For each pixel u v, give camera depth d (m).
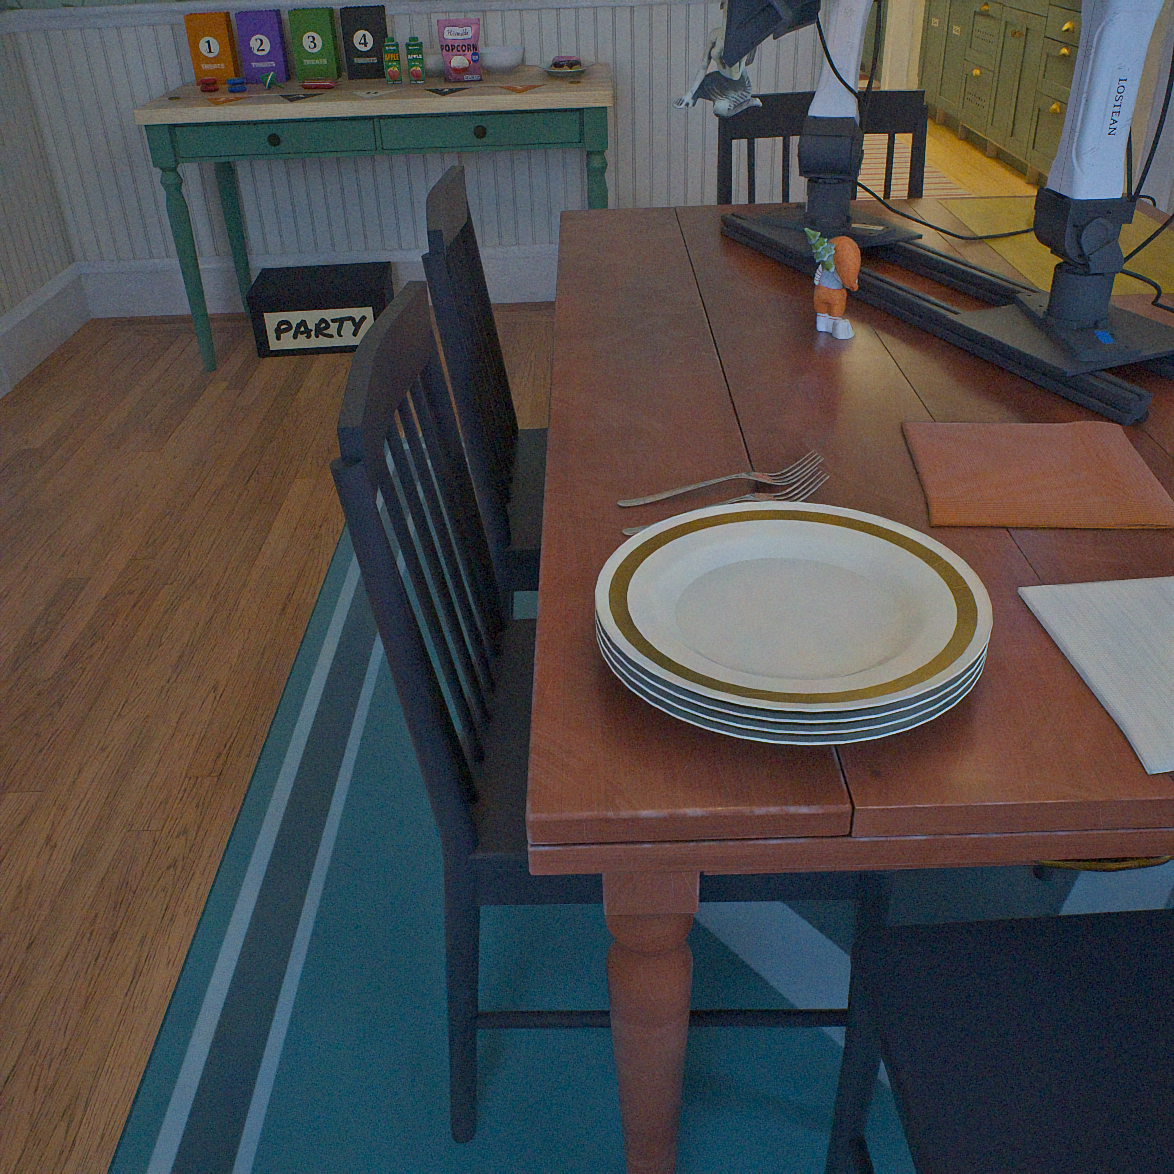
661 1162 1.042
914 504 0.996
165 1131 1.315
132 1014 1.465
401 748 1.897
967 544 0.933
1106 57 1.089
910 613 0.785
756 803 0.679
